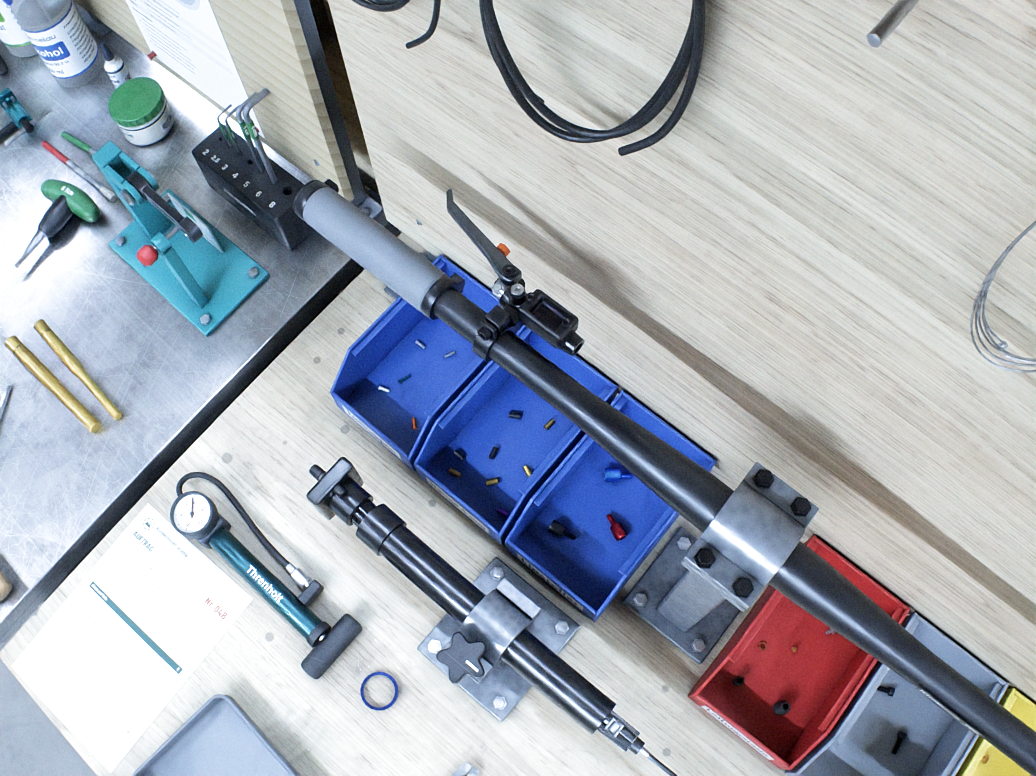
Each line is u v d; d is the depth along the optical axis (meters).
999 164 0.338
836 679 0.759
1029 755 0.460
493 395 0.877
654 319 0.662
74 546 0.830
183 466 0.857
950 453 0.515
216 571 0.814
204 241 0.955
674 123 0.434
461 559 0.817
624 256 0.622
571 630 0.781
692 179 0.498
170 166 1.005
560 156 0.579
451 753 0.747
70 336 0.918
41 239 0.954
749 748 0.742
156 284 0.934
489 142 0.631
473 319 0.579
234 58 0.816
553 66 0.507
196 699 0.766
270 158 1.005
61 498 0.845
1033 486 0.477
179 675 0.774
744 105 0.422
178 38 0.883
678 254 0.570
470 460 0.851
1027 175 0.331
